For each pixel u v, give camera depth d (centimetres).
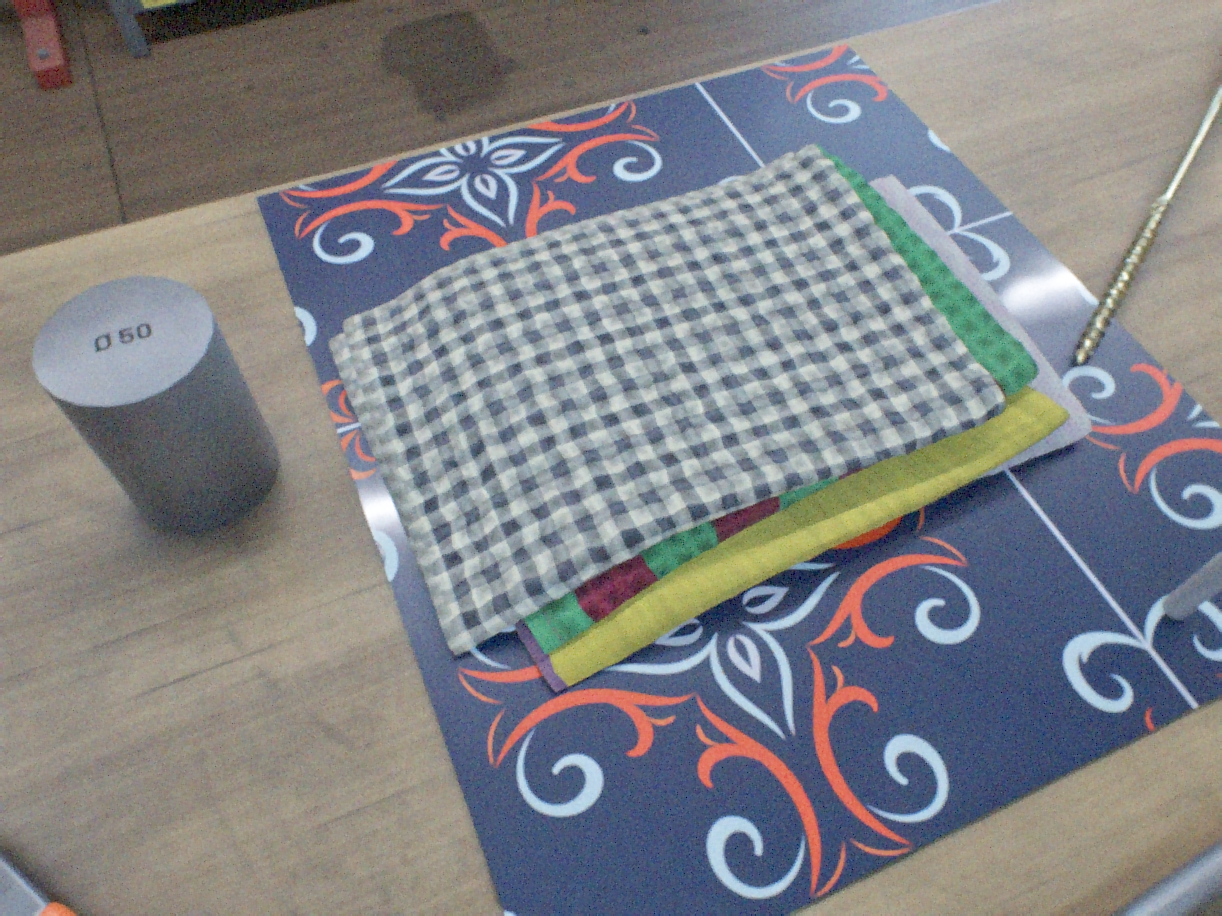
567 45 196.6
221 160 174.6
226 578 30.3
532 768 27.0
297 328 36.2
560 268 34.6
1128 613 30.0
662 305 33.4
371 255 38.3
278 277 37.7
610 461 29.9
